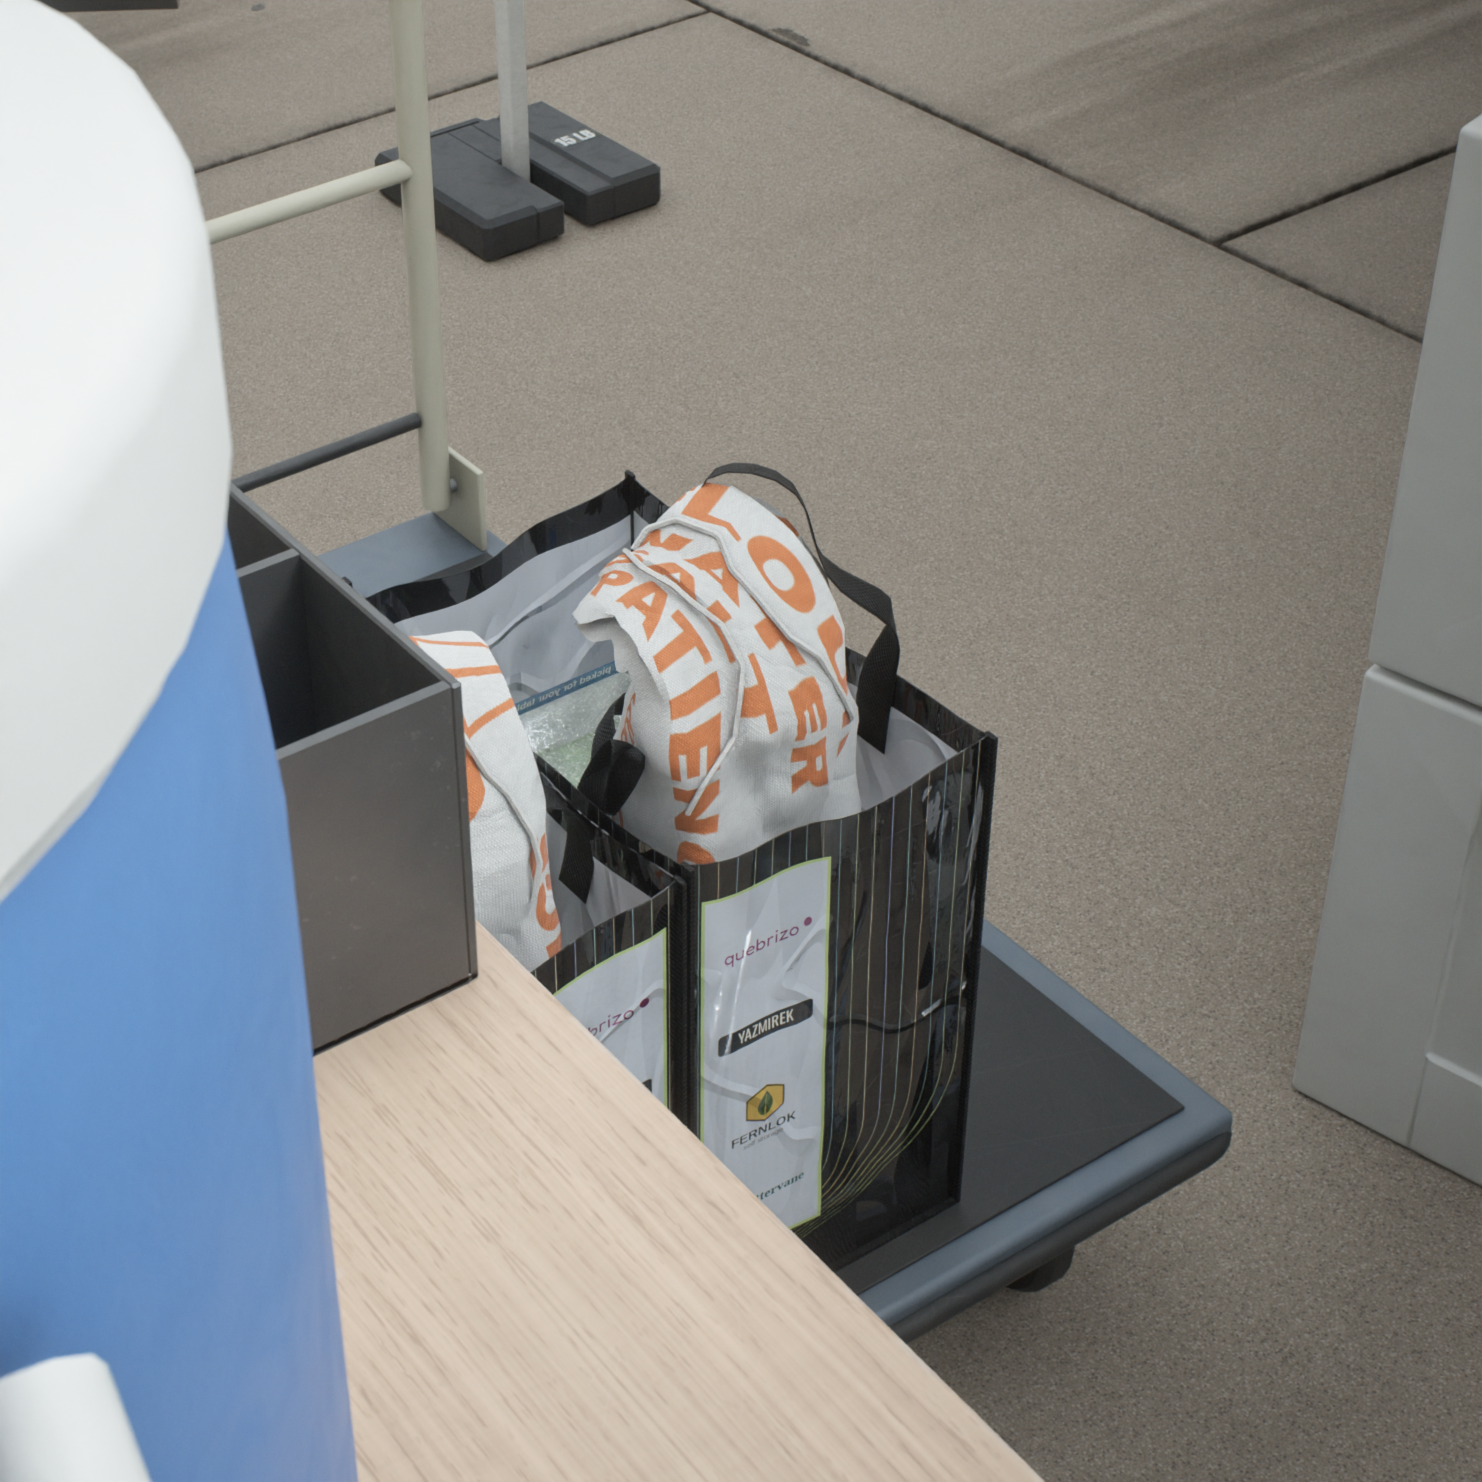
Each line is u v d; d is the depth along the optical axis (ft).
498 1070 2.471
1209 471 8.574
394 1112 2.435
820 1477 2.072
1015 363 9.247
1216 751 7.366
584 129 10.713
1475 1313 5.696
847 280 9.851
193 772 1.065
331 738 2.324
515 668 5.403
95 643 0.938
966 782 4.579
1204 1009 6.525
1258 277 9.646
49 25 1.228
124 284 1.002
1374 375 9.007
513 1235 2.301
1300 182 10.264
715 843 4.510
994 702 7.625
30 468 0.901
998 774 7.349
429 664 2.405
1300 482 8.482
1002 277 9.785
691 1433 2.115
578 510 5.293
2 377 0.939
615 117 11.230
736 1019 4.538
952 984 4.846
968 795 4.601
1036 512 8.444
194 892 1.069
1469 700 5.427
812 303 9.720
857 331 9.519
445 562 7.239
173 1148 1.064
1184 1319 5.739
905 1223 5.136
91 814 0.984
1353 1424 5.483
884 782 4.896
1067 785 7.287
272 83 11.801
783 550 4.511
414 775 2.401
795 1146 4.805
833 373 9.278
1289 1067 6.341
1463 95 10.822
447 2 12.466
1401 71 11.060
